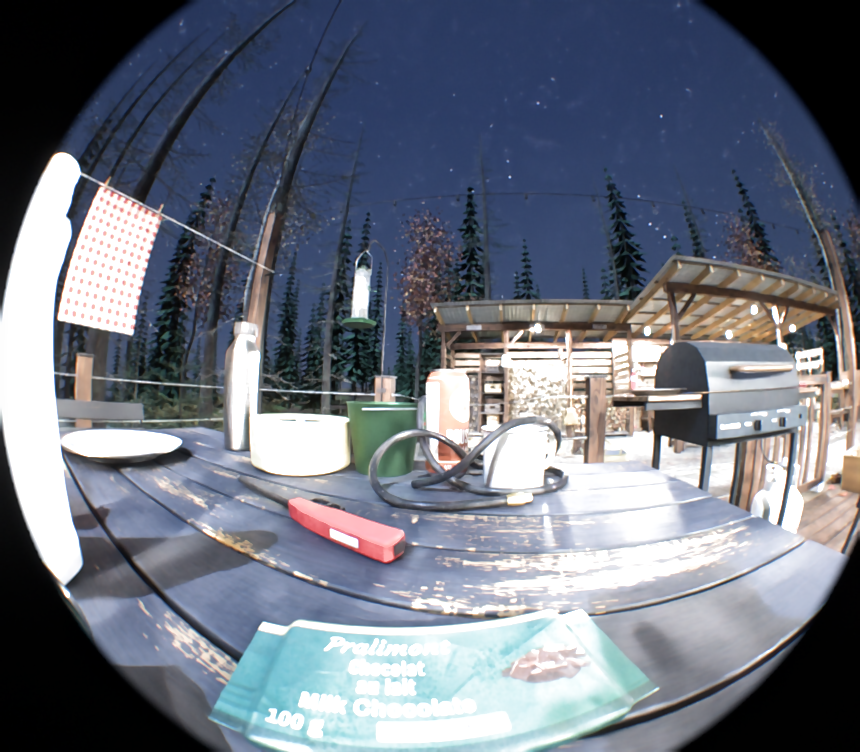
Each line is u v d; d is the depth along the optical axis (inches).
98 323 26.50
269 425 13.99
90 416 17.77
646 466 15.83
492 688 2.49
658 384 42.15
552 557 7.11
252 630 3.33
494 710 2.05
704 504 8.37
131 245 31.11
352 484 14.03
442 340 229.33
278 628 3.47
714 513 7.34
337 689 2.26
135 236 31.57
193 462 13.13
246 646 2.86
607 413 206.86
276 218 77.39
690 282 136.62
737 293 118.72
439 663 3.07
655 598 4.24
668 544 6.38
